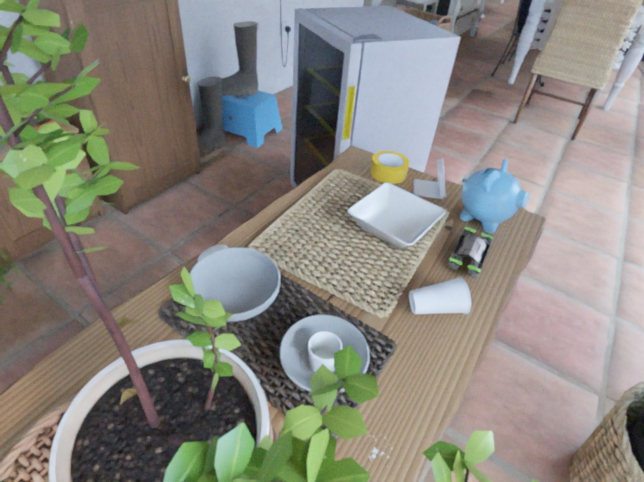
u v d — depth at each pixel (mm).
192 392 509
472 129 2828
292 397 711
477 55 4198
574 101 2867
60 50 276
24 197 252
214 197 2035
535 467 1152
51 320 1422
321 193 1170
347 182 1228
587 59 2504
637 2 2205
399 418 695
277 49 2897
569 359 1439
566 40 2508
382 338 809
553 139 2799
